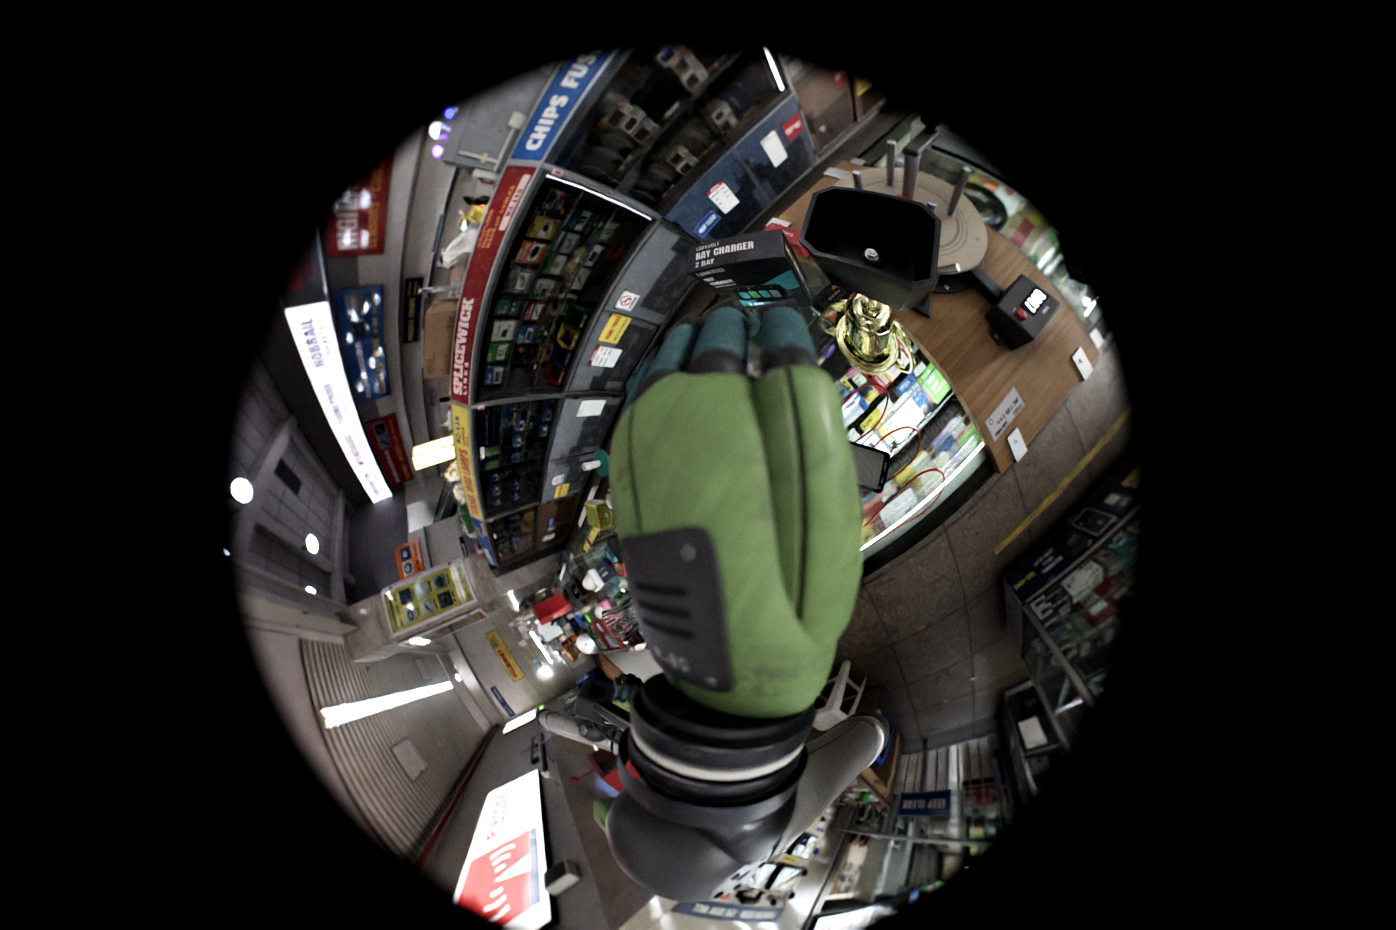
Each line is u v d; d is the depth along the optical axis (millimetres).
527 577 3070
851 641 1137
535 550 2977
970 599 516
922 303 92
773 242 117
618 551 551
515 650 5547
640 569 58
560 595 1331
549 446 1673
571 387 1374
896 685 866
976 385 87
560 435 1641
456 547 5983
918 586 803
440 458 1029
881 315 97
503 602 2911
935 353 117
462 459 1138
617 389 1684
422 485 5669
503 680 4567
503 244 289
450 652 3808
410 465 4762
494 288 453
